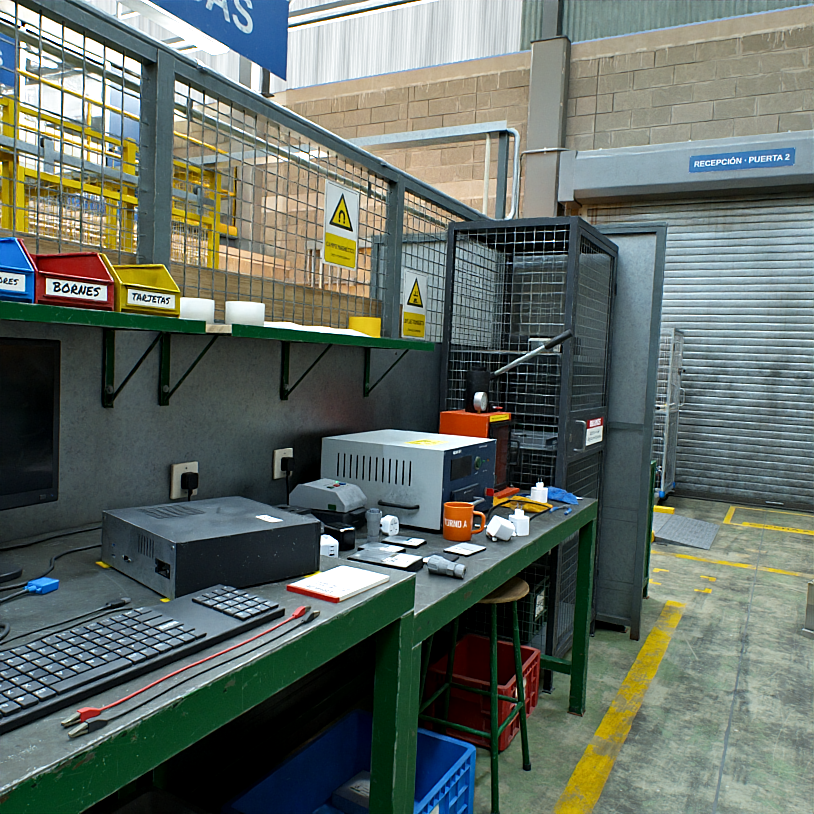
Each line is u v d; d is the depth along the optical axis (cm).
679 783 228.6
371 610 116.6
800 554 533.0
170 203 171.1
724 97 731.7
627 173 733.4
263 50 199.7
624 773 232.9
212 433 188.2
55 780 66.4
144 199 168.3
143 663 84.9
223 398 191.0
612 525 354.5
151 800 147.0
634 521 349.6
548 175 796.2
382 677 128.5
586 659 270.7
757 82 717.7
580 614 268.8
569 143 805.6
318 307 240.6
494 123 358.1
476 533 197.3
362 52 920.6
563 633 305.3
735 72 726.5
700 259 741.1
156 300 139.1
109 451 159.9
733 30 725.4
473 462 220.8
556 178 793.2
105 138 380.4
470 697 245.2
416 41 886.0
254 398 202.0
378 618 118.8
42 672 79.3
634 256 345.3
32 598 108.5
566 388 281.4
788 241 704.0
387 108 909.0
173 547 108.6
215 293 197.5
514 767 233.5
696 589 434.8
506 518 228.3
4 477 122.2
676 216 750.2
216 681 85.0
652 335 339.8
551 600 287.1
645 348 344.4
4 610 103.2
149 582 114.6
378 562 163.0
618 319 349.7
